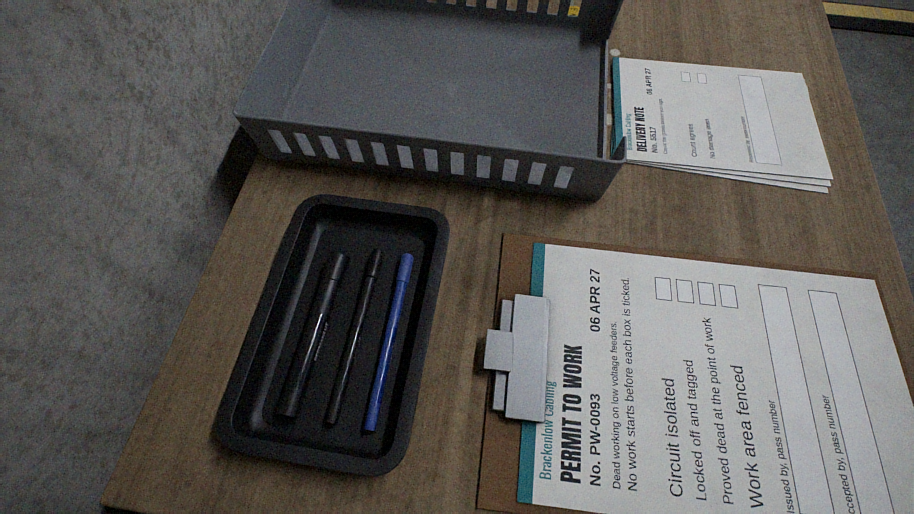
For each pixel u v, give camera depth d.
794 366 0.346
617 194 0.422
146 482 0.316
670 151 0.439
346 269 0.373
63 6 0.284
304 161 0.432
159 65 0.366
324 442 0.321
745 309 0.367
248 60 0.485
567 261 0.386
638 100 0.469
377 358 0.350
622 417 0.330
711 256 0.390
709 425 0.327
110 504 0.310
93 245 0.330
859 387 0.339
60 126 0.293
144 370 0.399
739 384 0.340
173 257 0.415
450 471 0.319
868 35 1.844
